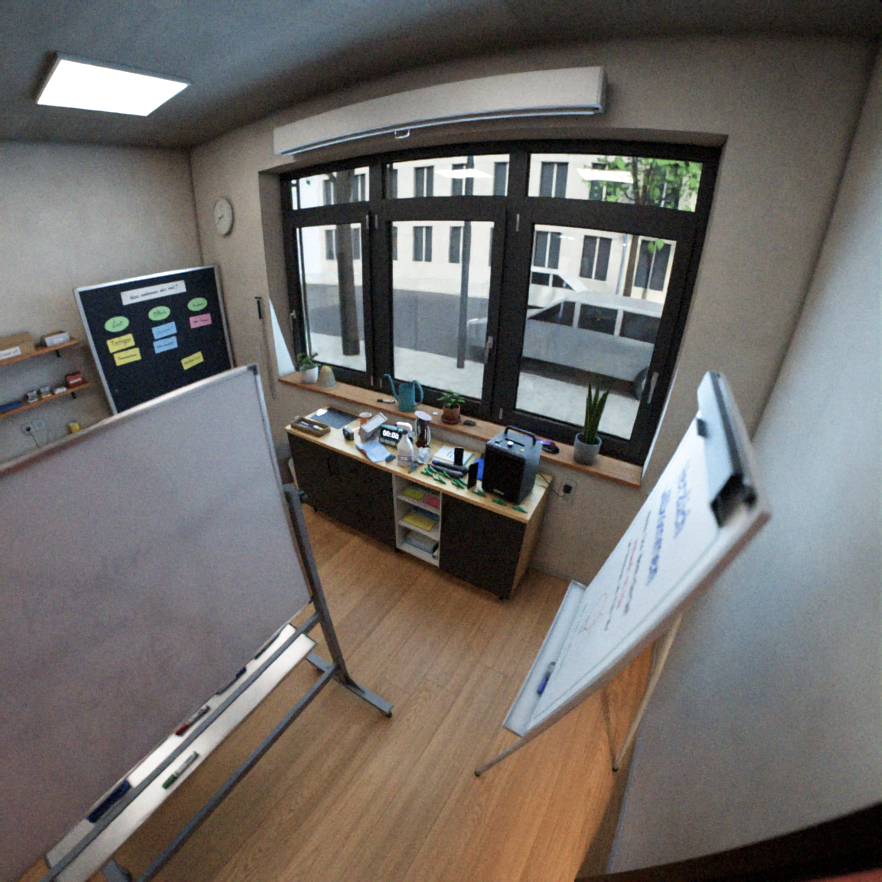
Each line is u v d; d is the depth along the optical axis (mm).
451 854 1146
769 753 636
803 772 514
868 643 501
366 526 2615
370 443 2406
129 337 2444
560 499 2220
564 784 1380
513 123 1435
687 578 531
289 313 3000
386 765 1459
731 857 462
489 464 1924
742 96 974
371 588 2397
